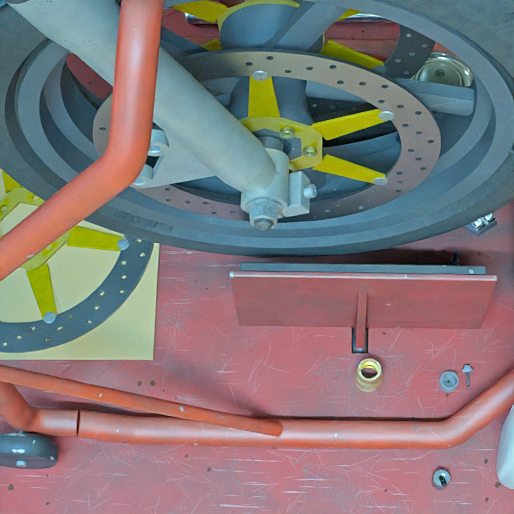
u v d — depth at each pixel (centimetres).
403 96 99.7
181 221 126.6
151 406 115.3
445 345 136.6
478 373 135.4
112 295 137.0
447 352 136.3
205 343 136.0
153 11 68.3
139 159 71.5
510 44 93.3
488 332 137.2
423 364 135.7
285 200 105.4
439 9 88.9
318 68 95.7
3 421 131.9
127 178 72.4
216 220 127.6
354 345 138.8
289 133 104.5
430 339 136.8
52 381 106.5
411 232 127.1
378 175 113.2
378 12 90.9
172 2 89.6
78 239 139.5
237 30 109.1
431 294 127.0
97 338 135.4
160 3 69.0
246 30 108.6
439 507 129.7
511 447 120.4
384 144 128.5
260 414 133.1
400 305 130.0
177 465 130.7
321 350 136.0
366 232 129.1
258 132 105.7
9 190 141.7
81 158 117.0
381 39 151.6
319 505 129.5
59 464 130.3
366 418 133.2
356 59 117.2
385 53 147.4
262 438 129.1
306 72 96.2
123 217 124.7
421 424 130.1
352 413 133.4
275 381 134.5
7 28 91.3
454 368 135.6
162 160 102.2
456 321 134.5
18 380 103.8
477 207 121.2
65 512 128.4
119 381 134.0
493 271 140.1
